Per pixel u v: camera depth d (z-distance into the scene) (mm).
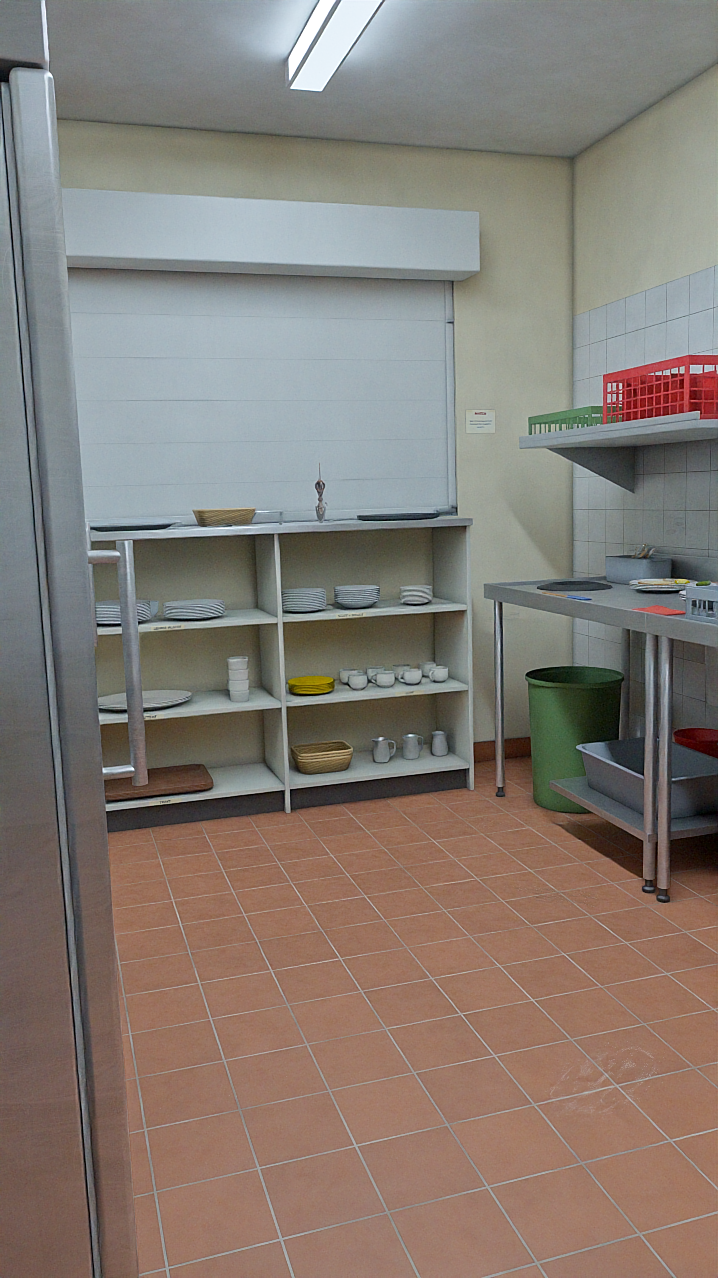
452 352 4553
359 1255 1723
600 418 3837
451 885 3331
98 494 4188
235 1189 1898
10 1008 1341
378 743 4416
